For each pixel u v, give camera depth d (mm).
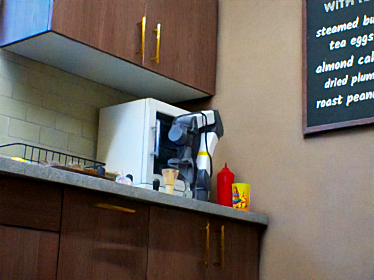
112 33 2900
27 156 2887
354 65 2915
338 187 2875
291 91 3117
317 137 2985
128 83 3245
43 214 2190
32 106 2939
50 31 2674
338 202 2861
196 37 3328
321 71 3011
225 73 3381
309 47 3075
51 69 3041
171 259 2613
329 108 2949
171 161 2772
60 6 2701
